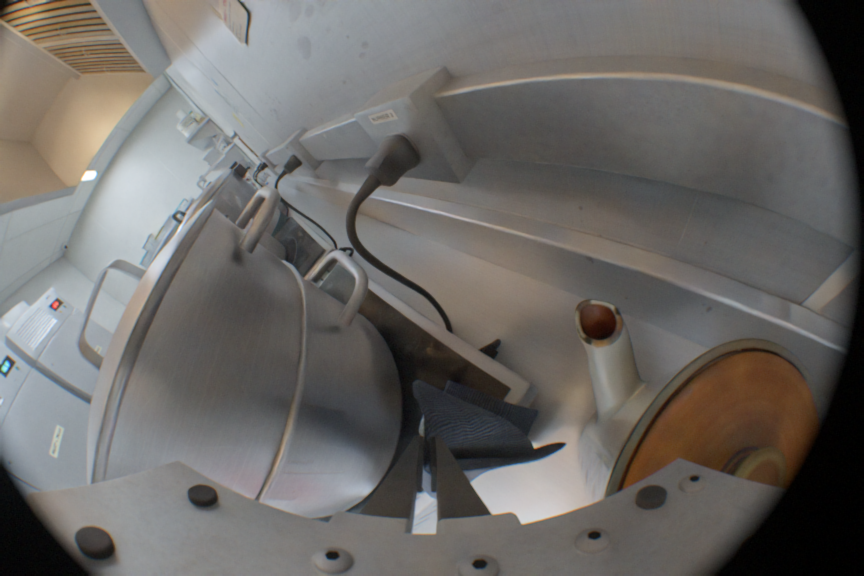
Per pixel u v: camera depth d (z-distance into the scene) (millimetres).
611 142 94
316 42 207
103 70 497
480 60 135
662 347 155
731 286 81
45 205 709
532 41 102
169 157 2152
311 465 102
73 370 513
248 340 103
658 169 82
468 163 194
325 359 143
